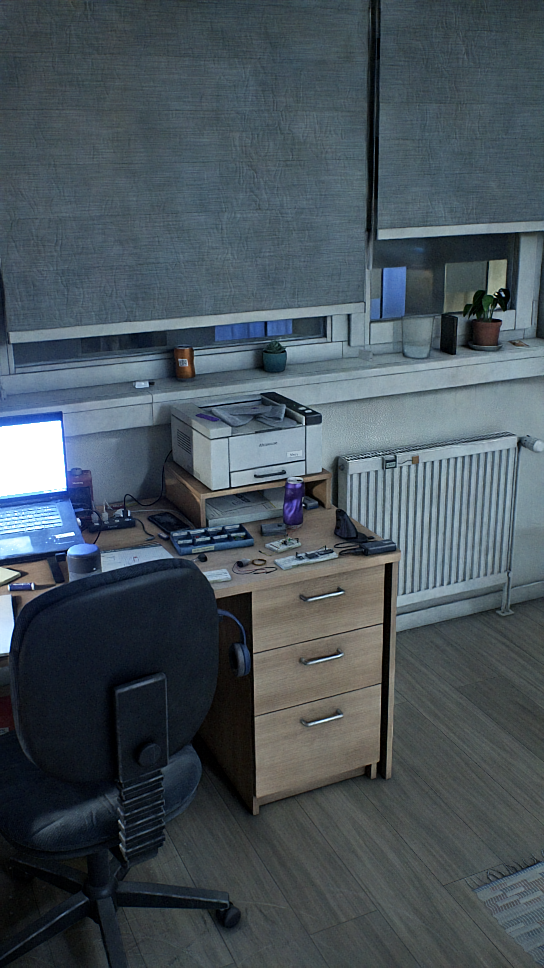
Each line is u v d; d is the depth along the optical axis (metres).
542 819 2.629
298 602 2.486
